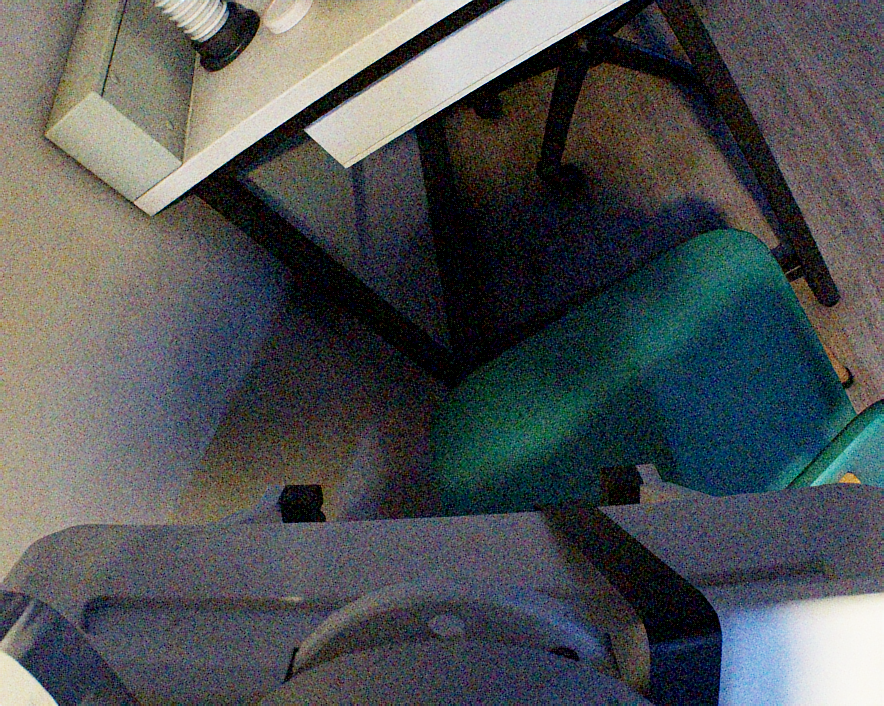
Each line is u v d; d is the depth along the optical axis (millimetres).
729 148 1508
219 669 143
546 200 1682
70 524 658
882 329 1211
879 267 1256
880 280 1246
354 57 818
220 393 908
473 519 200
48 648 106
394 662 112
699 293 857
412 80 933
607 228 1572
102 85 809
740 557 173
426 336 1217
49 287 752
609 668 143
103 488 708
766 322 800
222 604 169
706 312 842
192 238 983
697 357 826
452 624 162
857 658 134
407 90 942
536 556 181
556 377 905
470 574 175
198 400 872
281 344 1048
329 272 1064
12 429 647
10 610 108
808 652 134
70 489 675
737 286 835
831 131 1409
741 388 786
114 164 862
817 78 1473
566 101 1613
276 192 1089
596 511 195
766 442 749
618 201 1587
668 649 130
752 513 191
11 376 670
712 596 138
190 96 947
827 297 1249
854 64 1443
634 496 237
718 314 833
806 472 361
